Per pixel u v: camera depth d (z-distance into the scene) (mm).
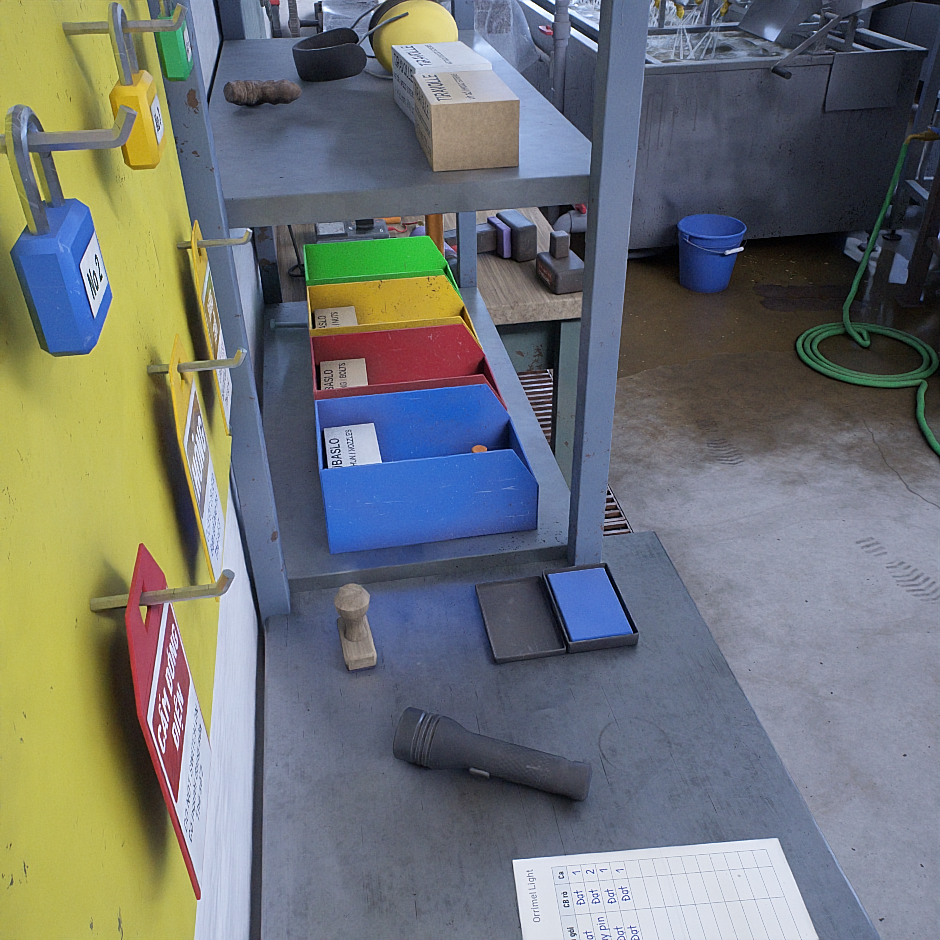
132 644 312
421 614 944
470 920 678
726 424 2939
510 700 848
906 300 3637
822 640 2151
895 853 1705
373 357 1212
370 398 1057
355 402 1056
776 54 4157
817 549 2422
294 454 1157
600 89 721
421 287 1346
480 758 760
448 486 970
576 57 4073
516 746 767
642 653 895
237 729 737
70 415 331
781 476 2698
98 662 332
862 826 1751
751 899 687
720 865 710
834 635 2164
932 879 1663
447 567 991
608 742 808
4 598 251
